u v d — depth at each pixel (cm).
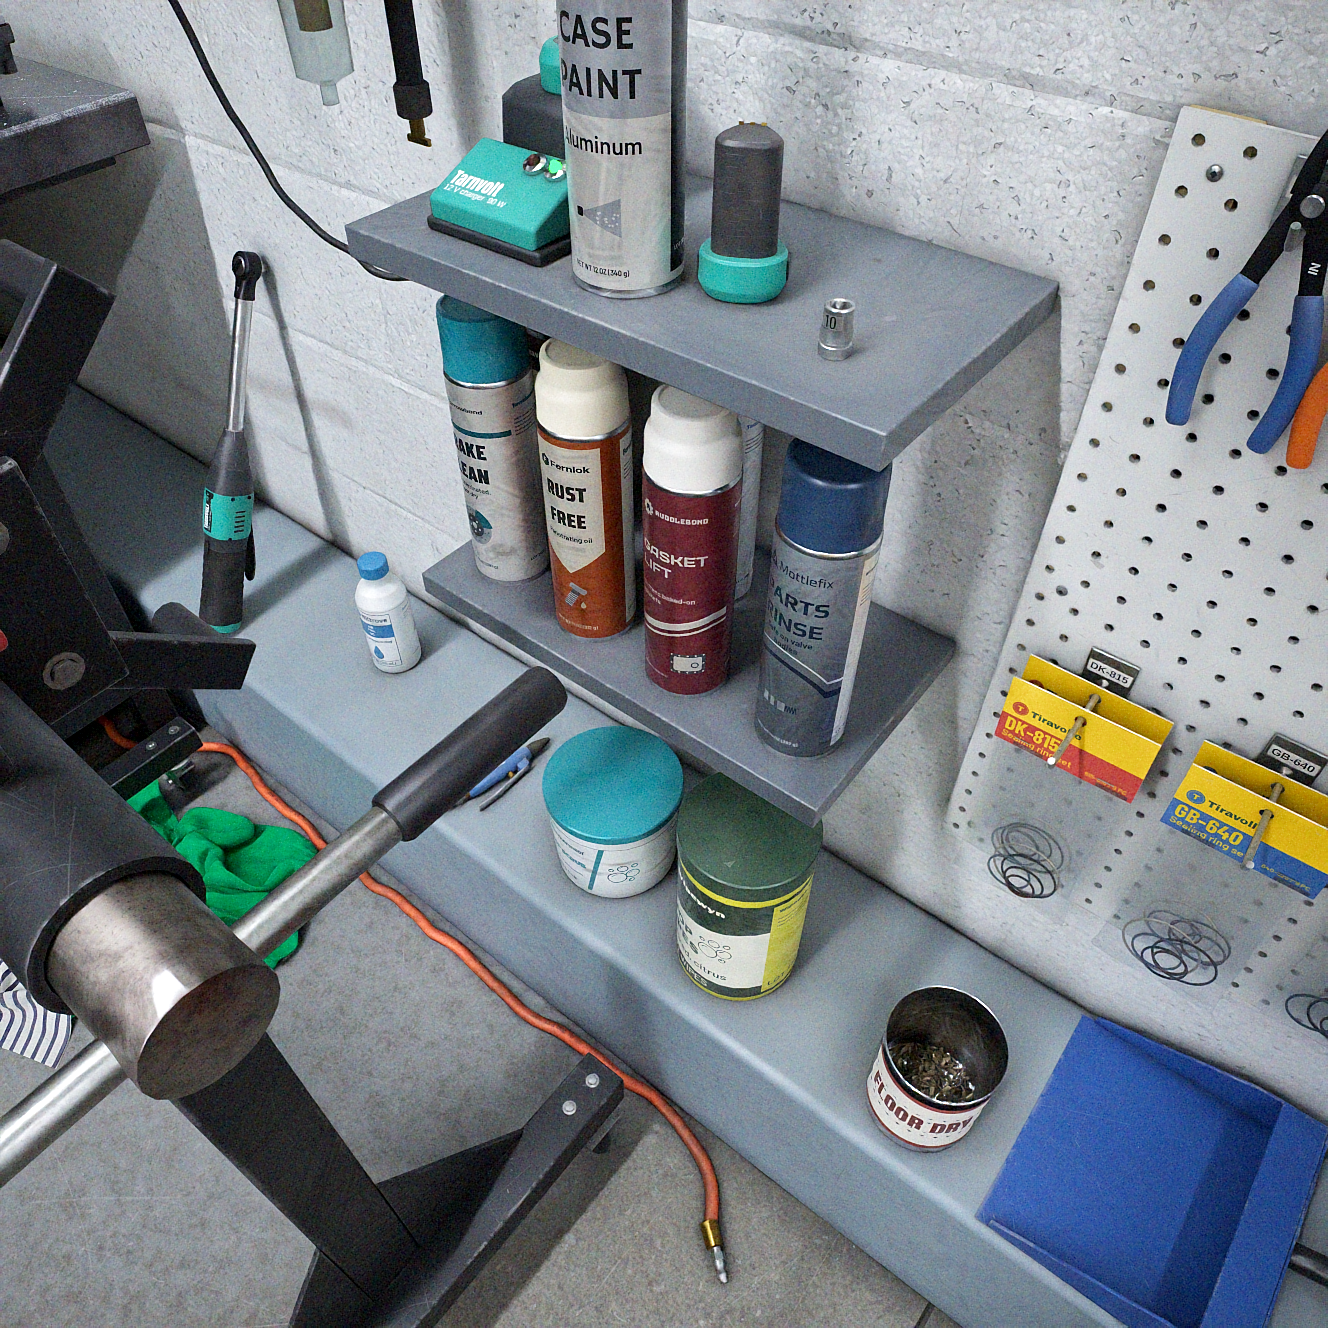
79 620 53.0
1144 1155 85.5
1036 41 51.3
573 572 74.6
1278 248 46.0
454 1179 90.4
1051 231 56.6
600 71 47.7
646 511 65.0
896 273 58.4
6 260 47.5
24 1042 119.3
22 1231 104.5
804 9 58.0
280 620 133.8
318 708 122.8
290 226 105.6
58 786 38.5
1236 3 44.8
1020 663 74.1
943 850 96.2
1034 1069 91.4
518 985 125.1
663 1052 105.8
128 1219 105.6
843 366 50.9
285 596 137.1
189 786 142.6
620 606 77.8
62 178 105.2
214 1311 99.6
